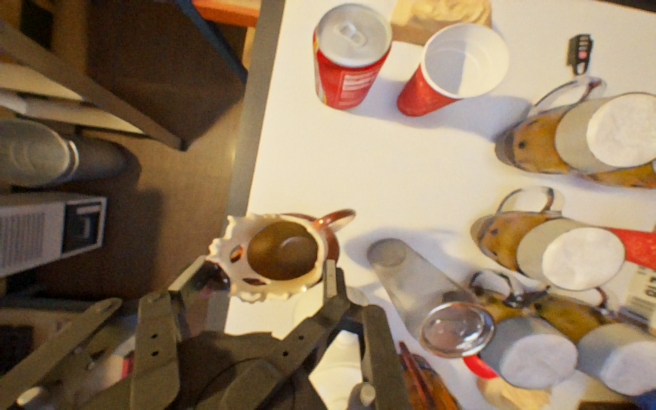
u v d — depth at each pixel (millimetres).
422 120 307
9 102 713
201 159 1002
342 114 299
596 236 212
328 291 128
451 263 342
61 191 981
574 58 296
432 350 163
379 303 344
